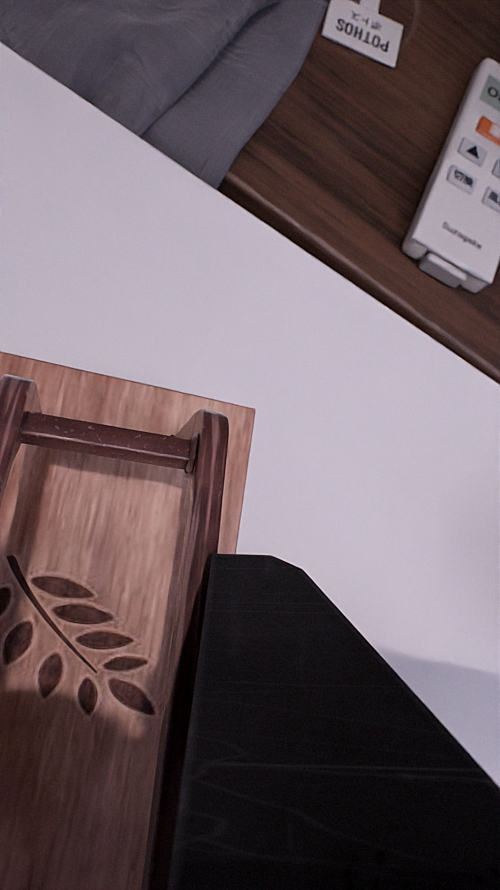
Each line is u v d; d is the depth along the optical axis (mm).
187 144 350
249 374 223
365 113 394
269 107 372
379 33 409
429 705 213
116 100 342
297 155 373
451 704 216
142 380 212
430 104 410
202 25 346
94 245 218
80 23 332
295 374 228
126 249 221
